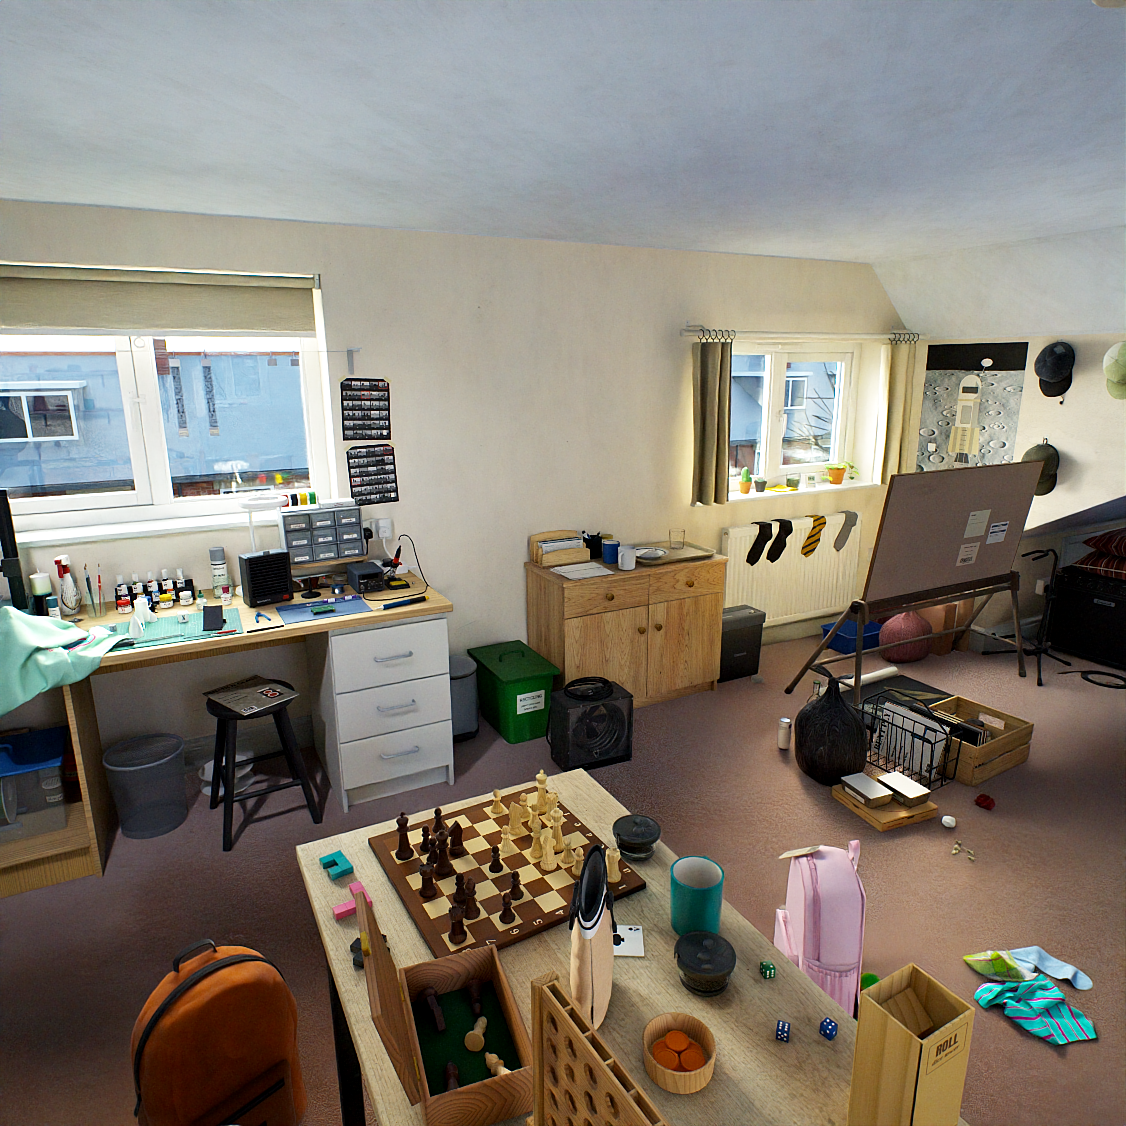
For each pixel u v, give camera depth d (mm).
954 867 2514
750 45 1339
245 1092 1519
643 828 1372
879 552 3389
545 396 3523
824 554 4462
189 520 3020
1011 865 2523
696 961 1068
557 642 3440
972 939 2200
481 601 3597
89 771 2512
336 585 2958
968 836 2678
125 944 2205
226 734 2613
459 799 2929
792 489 4353
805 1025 1020
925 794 2786
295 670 3260
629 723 3172
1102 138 1914
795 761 3192
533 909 1223
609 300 3568
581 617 3388
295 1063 1628
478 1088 871
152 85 1508
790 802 2894
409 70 1441
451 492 3412
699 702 3754
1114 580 4058
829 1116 897
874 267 4265
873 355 4512
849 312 4266
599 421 3682
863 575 4784
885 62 1419
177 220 2719
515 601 3681
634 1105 630
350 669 2716
